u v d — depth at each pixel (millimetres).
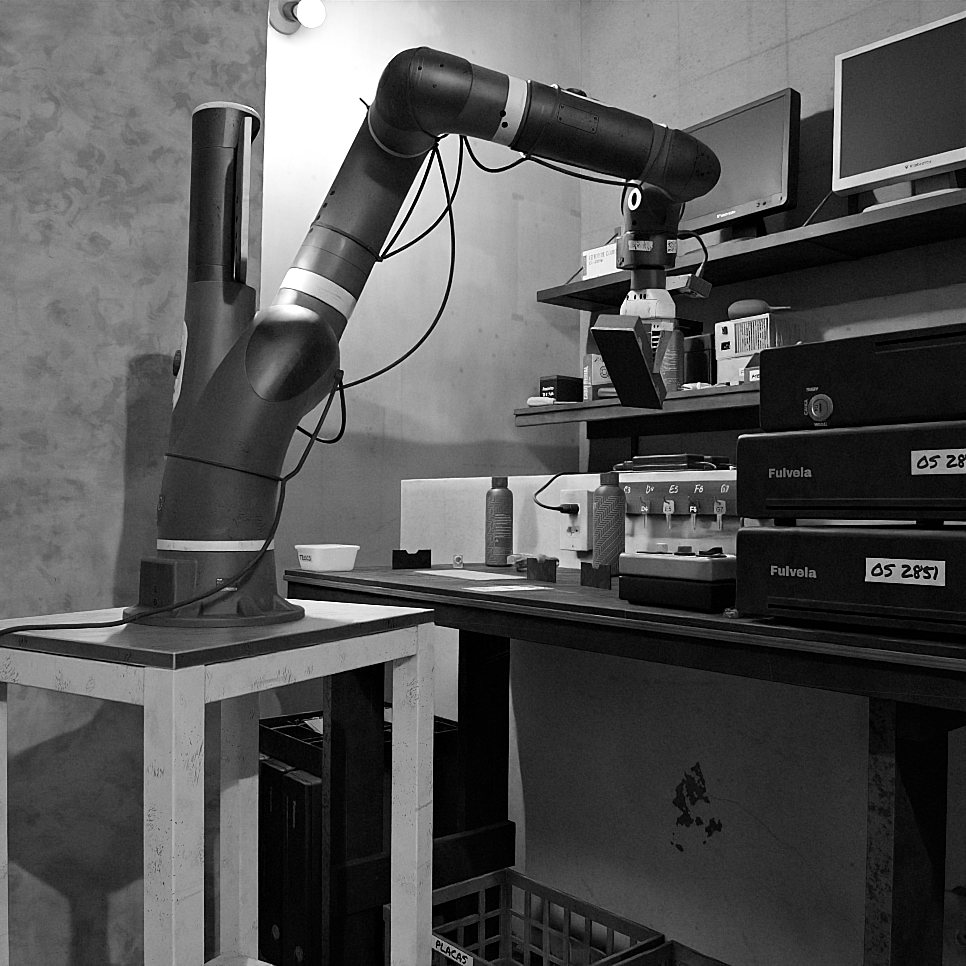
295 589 1724
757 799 1547
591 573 1423
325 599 1640
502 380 2585
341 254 1314
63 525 1674
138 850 1706
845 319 2121
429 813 1225
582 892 1849
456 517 2193
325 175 2247
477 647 1921
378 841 1763
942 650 814
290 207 2187
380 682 1773
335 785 1708
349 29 2295
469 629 1331
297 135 2201
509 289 2607
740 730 1578
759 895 1537
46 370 1670
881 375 918
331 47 2262
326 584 1625
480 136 1251
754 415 2278
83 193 1699
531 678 1981
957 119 1792
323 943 1708
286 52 2185
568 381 2569
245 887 1346
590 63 2769
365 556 2301
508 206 2610
